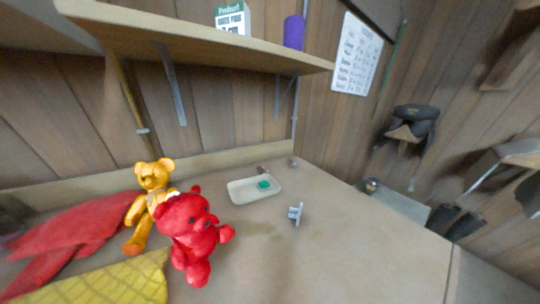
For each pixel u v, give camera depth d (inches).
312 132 30.87
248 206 14.60
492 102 30.55
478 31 29.64
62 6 5.03
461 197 38.96
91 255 8.81
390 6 24.58
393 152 53.92
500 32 27.20
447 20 33.28
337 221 12.77
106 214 9.86
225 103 18.28
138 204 10.33
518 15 19.39
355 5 20.42
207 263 8.08
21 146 10.06
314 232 11.68
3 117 8.99
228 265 9.01
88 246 8.95
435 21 35.14
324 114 30.29
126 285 7.19
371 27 25.70
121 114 12.92
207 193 16.33
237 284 7.98
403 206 32.81
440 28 34.73
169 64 13.07
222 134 20.14
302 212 13.92
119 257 8.88
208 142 19.54
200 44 9.05
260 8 14.89
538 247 28.57
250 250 10.11
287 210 14.18
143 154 15.64
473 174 31.36
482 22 28.81
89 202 10.72
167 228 6.24
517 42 25.39
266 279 8.30
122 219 10.72
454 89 35.58
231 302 7.14
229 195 16.17
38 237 8.07
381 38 28.94
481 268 34.71
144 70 12.37
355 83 30.81
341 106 32.40
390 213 13.58
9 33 6.27
